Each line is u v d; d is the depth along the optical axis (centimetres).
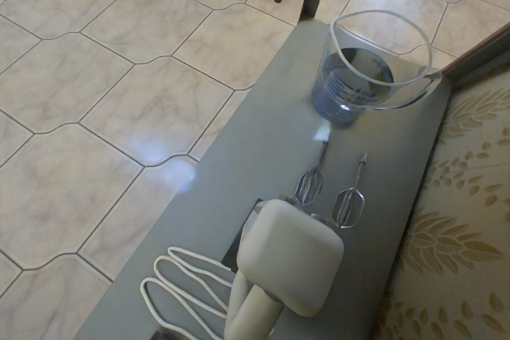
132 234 41.2
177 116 49.7
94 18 59.0
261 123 34.1
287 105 35.3
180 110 50.2
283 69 37.7
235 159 32.1
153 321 25.3
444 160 31.2
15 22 57.9
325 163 32.2
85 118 49.0
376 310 26.2
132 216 42.3
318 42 39.9
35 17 58.6
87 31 57.4
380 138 33.7
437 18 61.8
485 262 19.6
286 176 31.4
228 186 30.7
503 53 30.6
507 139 24.1
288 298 11.6
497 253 19.1
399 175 31.8
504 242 19.1
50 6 60.1
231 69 54.4
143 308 25.7
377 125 34.5
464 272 20.7
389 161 32.5
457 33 60.0
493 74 31.5
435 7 63.2
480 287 18.9
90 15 59.3
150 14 59.9
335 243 12.6
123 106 50.2
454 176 28.0
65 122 48.6
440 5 63.5
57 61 54.0
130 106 50.3
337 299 26.5
